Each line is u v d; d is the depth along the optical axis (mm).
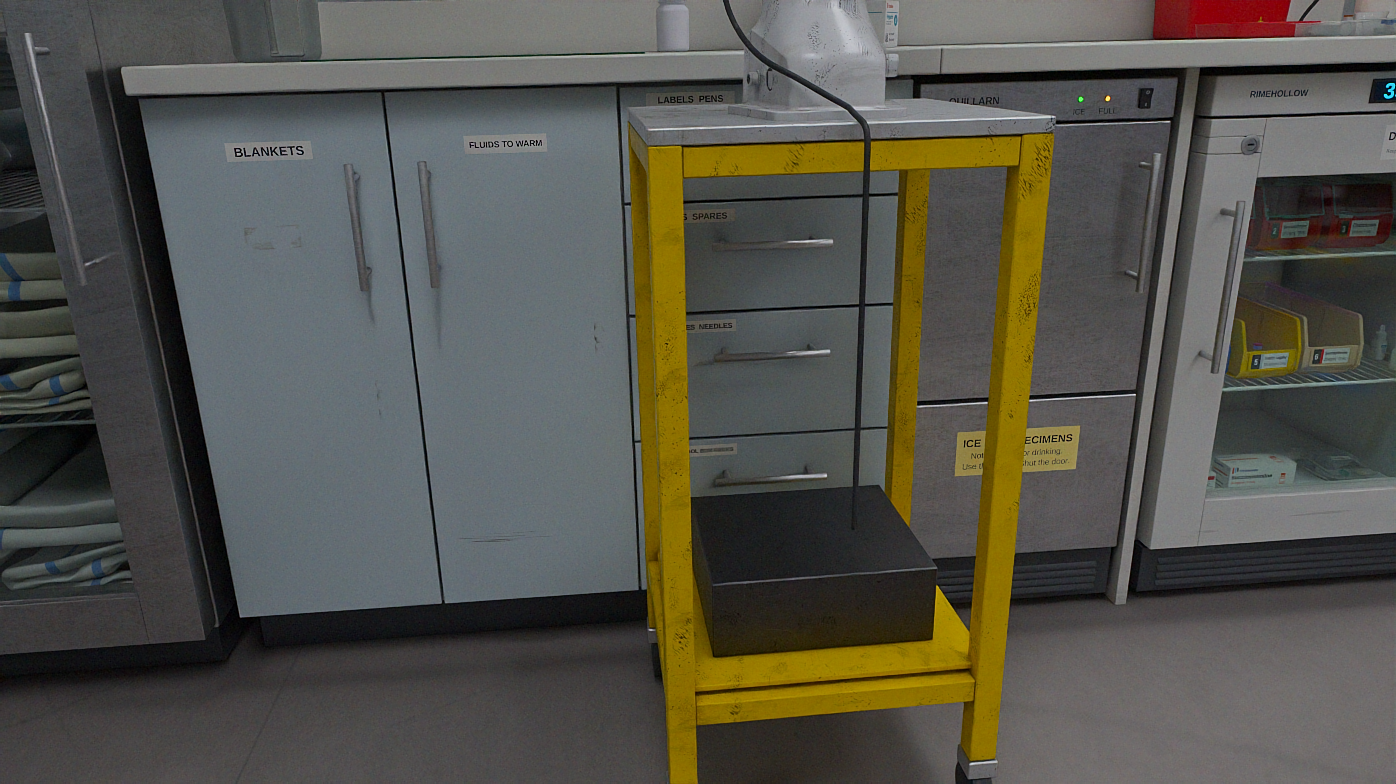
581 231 1389
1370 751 1344
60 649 1465
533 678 1543
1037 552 1667
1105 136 1432
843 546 1248
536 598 1660
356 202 1308
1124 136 1435
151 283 1363
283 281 1372
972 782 1213
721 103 1351
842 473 1550
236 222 1341
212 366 1401
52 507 1522
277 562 1507
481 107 1323
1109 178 1453
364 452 1464
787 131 939
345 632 1646
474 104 1321
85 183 1260
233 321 1383
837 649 1212
